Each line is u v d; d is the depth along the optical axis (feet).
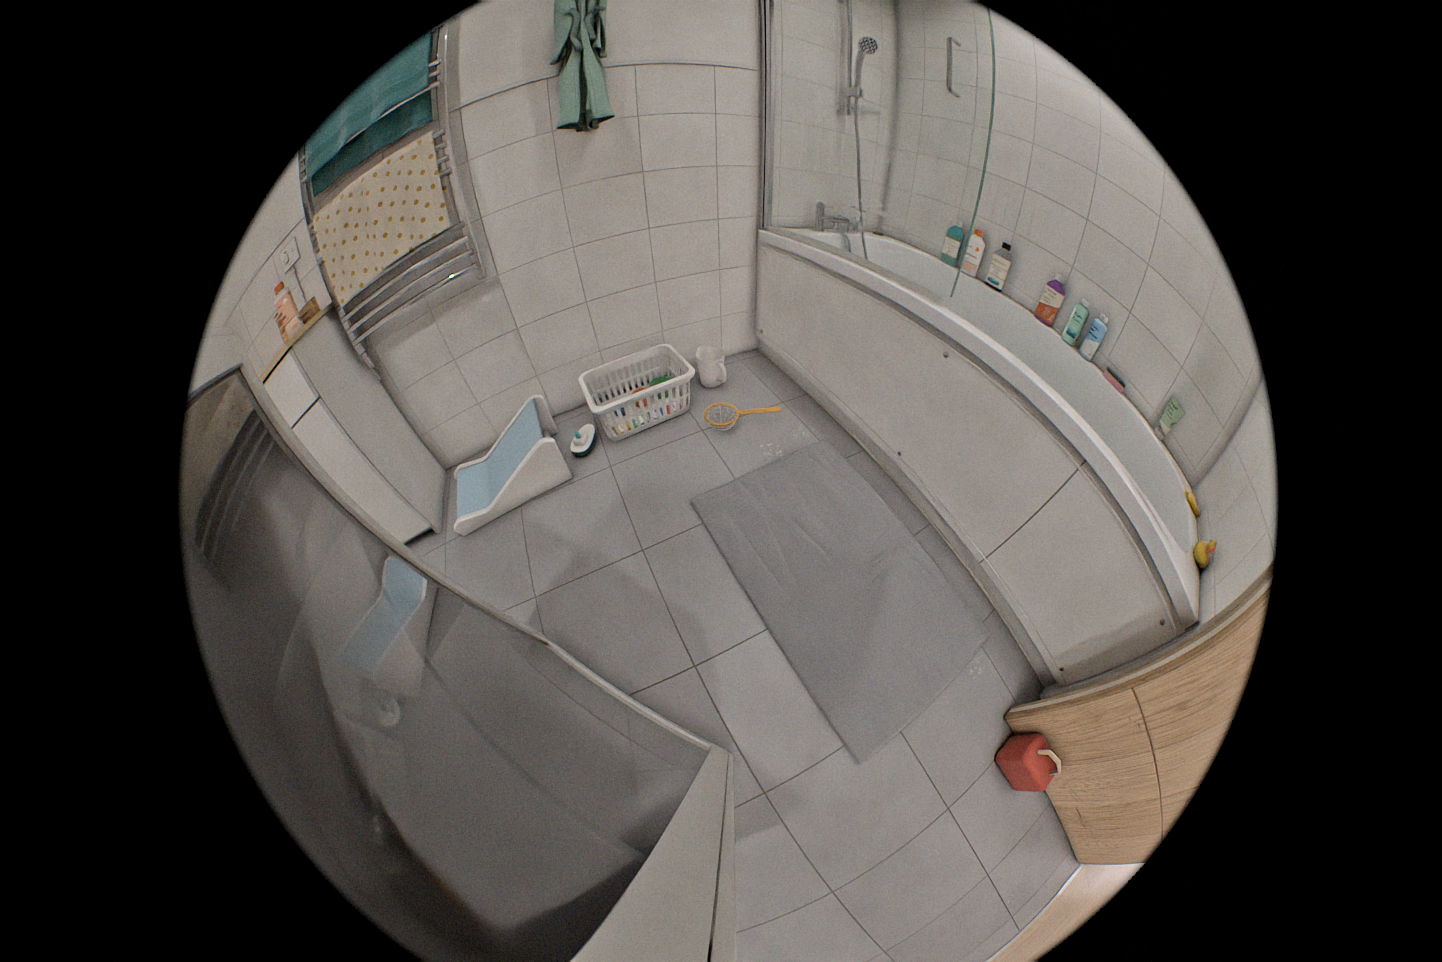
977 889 0.804
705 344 4.250
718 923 0.177
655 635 2.405
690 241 3.040
